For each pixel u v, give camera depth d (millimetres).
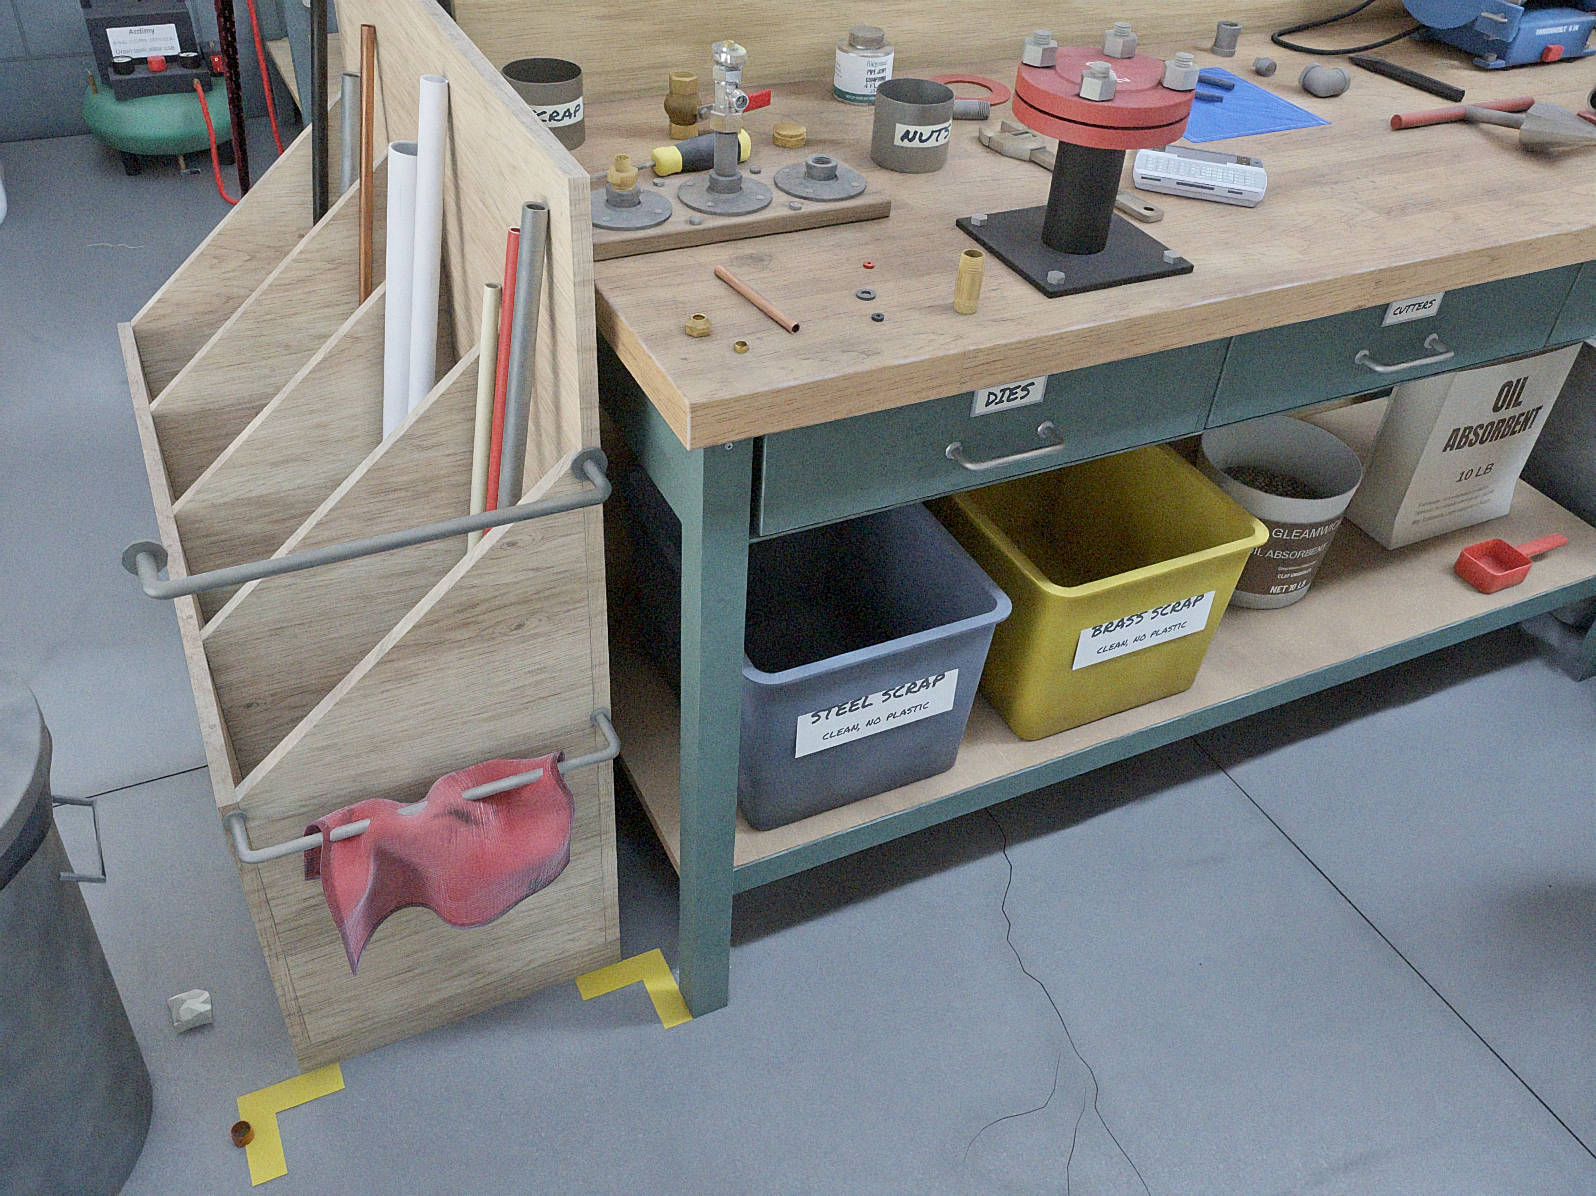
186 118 3239
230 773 1267
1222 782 1958
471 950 1519
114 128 3219
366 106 1605
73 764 1855
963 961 1691
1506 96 1684
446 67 1290
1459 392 1894
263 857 1215
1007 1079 1568
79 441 2452
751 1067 1560
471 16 1374
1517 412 1978
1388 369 1384
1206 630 1697
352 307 1766
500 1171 1447
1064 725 1692
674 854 1516
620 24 1446
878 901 1755
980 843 1842
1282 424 1954
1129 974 1691
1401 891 1820
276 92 3608
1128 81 1141
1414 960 1733
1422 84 1676
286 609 1426
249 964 1627
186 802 1815
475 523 1104
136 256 3021
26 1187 1269
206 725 1313
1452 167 1482
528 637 1278
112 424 2501
